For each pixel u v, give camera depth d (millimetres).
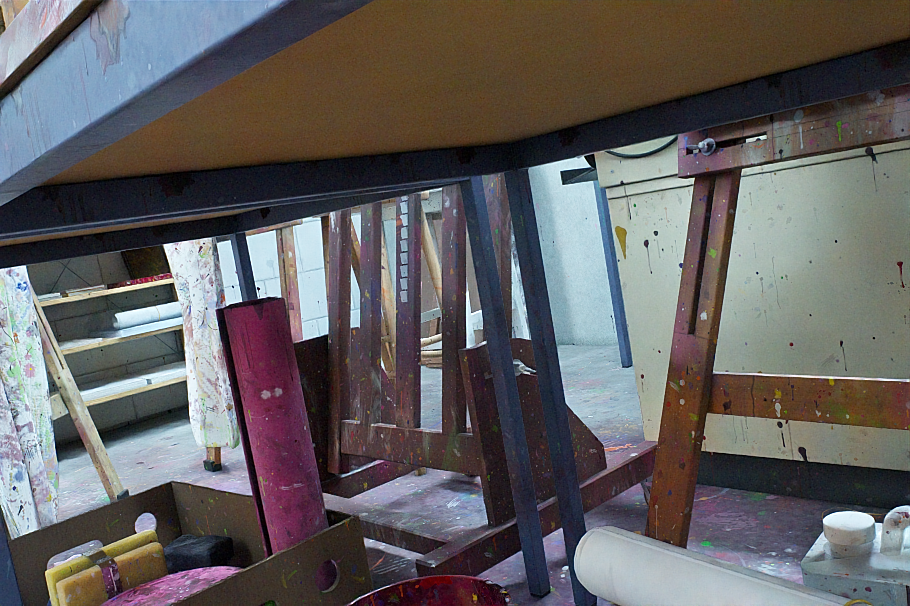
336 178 985
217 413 2444
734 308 1552
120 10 283
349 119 697
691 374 1186
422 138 939
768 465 1577
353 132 784
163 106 307
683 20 519
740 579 619
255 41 239
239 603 968
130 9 277
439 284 2274
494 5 404
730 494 1621
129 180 820
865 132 977
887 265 1333
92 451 2256
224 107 545
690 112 971
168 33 260
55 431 3384
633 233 1689
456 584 1003
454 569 1258
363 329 1697
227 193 890
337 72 498
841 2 544
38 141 375
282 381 1053
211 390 2435
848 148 1000
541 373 1231
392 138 888
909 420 964
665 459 1217
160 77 270
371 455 1660
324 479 1772
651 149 1608
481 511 1772
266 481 1061
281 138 739
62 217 776
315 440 1762
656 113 1005
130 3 276
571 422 1471
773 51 720
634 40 559
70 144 352
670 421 1213
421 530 1407
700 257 1186
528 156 1170
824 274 1413
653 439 1750
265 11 217
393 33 425
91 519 1349
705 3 479
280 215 1651
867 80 820
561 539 1548
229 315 1045
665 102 999
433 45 470
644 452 1595
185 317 2465
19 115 389
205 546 1266
